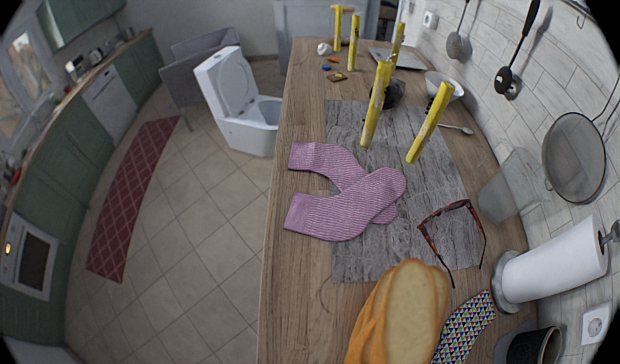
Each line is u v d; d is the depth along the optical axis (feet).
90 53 4.049
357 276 1.010
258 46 7.781
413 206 1.204
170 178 5.075
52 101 3.138
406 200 1.228
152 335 2.960
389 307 0.542
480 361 0.629
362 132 1.397
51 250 2.662
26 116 2.138
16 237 1.425
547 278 0.479
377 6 4.859
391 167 1.363
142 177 5.131
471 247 1.026
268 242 1.132
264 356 0.805
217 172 5.103
